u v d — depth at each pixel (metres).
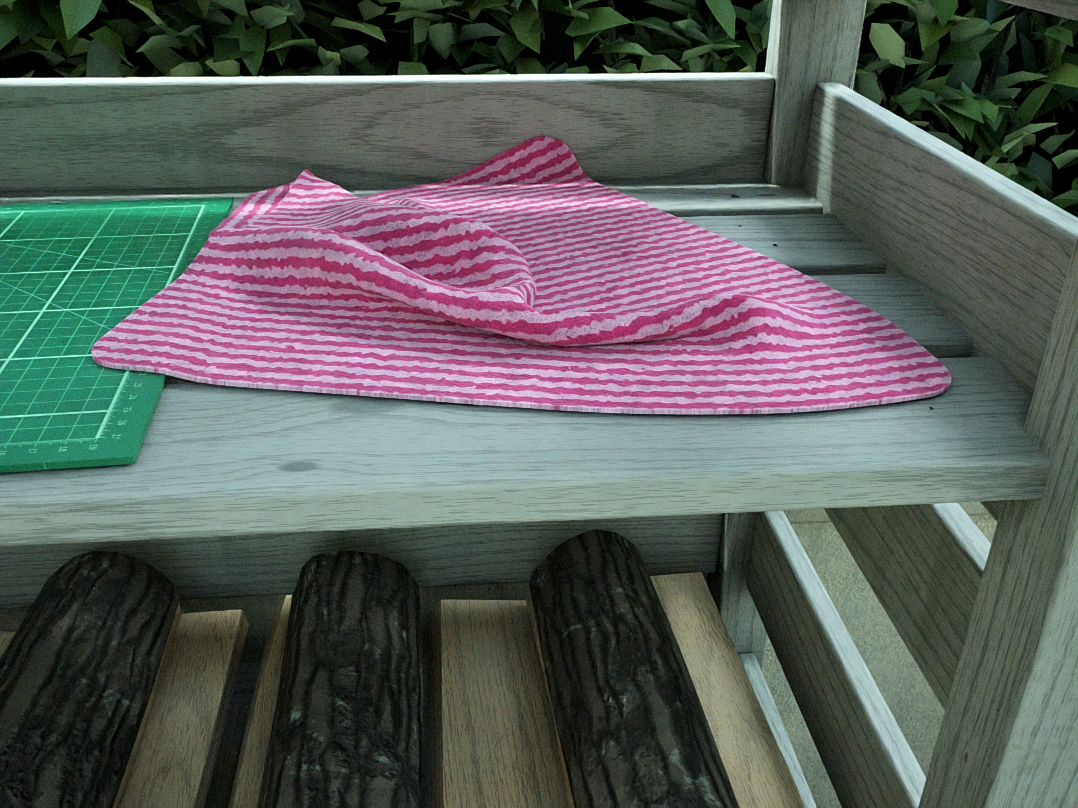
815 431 0.375
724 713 0.660
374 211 0.518
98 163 0.626
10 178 0.625
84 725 0.584
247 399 0.393
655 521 0.796
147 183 0.634
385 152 0.638
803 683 0.684
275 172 0.638
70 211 0.580
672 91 0.636
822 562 0.887
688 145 0.654
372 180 0.646
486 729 0.645
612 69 1.067
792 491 0.355
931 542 0.493
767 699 0.801
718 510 0.356
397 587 0.707
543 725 0.652
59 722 0.576
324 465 0.352
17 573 0.765
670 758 0.548
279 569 0.786
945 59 1.119
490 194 0.619
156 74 1.125
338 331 0.441
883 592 0.551
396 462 0.354
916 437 0.372
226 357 0.417
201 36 1.018
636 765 0.550
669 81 0.633
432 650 0.718
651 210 0.595
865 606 0.916
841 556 0.886
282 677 0.643
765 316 0.432
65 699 0.589
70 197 0.618
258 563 0.781
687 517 0.797
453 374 0.406
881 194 0.535
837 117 0.591
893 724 0.574
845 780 0.616
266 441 0.365
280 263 0.477
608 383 0.400
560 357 0.420
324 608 0.667
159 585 0.709
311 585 0.693
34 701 0.581
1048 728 0.394
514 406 0.386
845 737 0.613
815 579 0.688
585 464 0.354
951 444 0.368
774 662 0.940
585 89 0.631
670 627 0.680
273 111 0.620
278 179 0.640
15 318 0.448
